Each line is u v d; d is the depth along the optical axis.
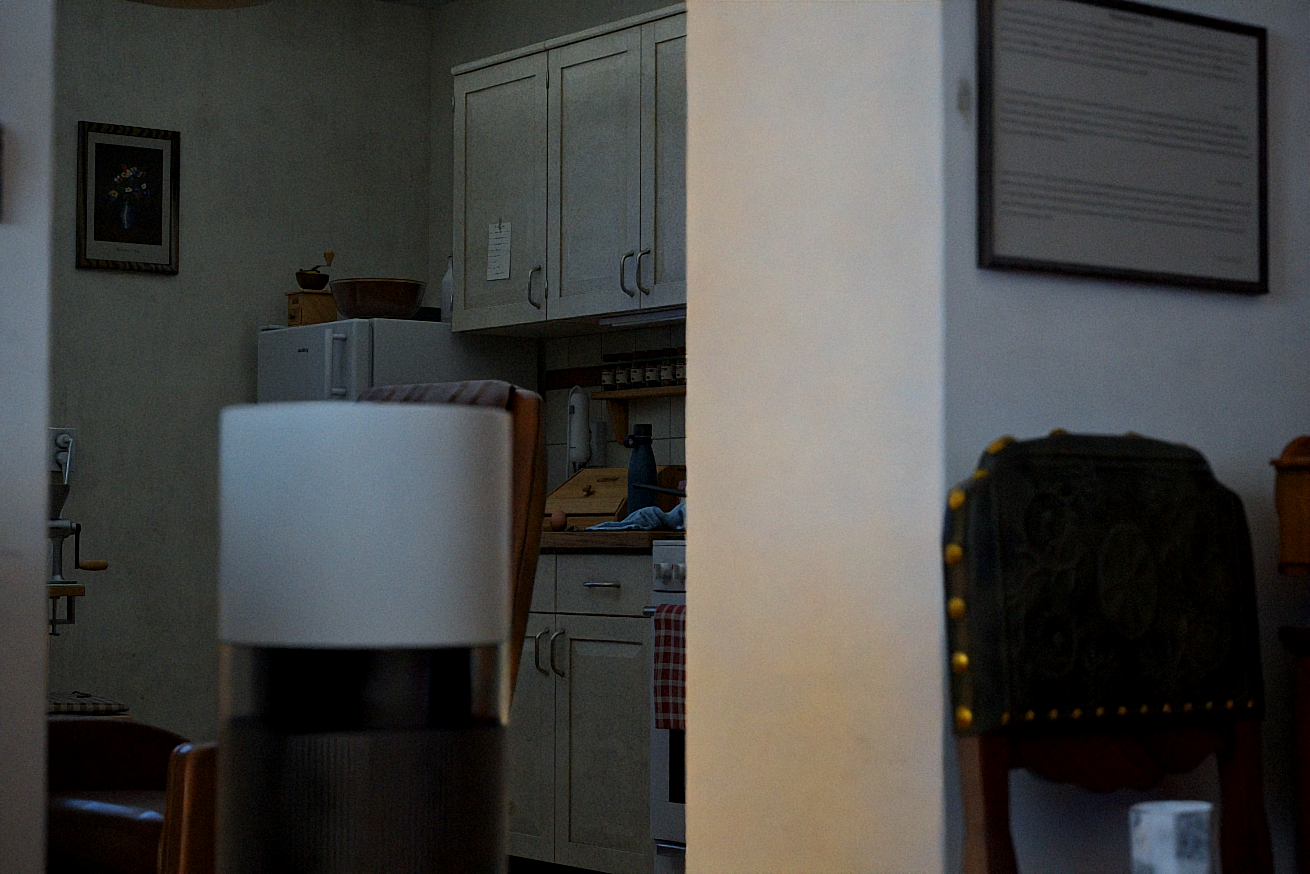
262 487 1.970
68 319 6.721
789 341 2.833
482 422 2.005
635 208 6.042
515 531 4.084
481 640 1.998
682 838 5.387
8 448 2.000
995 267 2.667
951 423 2.637
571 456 6.534
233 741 1.988
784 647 2.825
